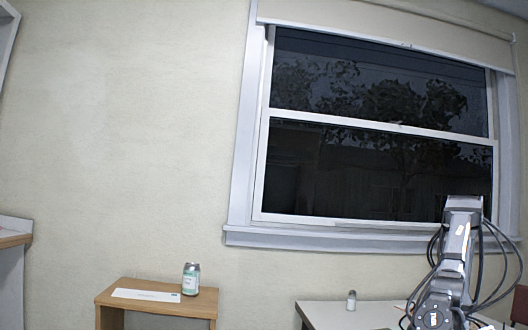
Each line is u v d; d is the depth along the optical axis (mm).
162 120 1433
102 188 1374
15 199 1326
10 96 1374
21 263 1269
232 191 1410
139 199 1385
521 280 1515
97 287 1322
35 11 1432
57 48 1423
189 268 1187
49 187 1350
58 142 1376
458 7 1665
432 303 450
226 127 1456
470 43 1602
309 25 1504
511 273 1513
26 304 1273
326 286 1417
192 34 1491
